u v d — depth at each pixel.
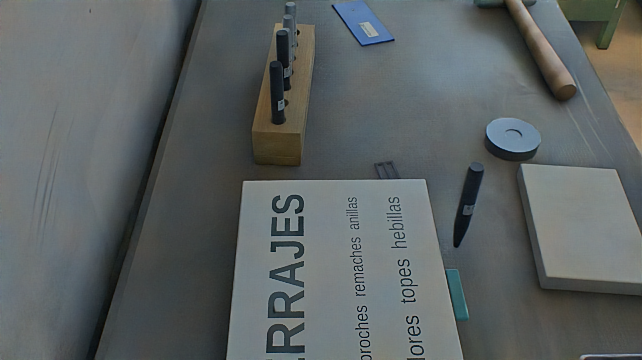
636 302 0.552
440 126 0.730
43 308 0.460
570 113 0.749
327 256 0.533
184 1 0.917
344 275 0.519
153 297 0.553
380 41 0.860
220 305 0.547
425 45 0.858
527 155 0.680
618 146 0.706
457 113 0.748
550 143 0.709
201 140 0.709
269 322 0.485
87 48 0.539
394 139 0.712
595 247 0.572
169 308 0.545
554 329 0.532
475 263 0.583
